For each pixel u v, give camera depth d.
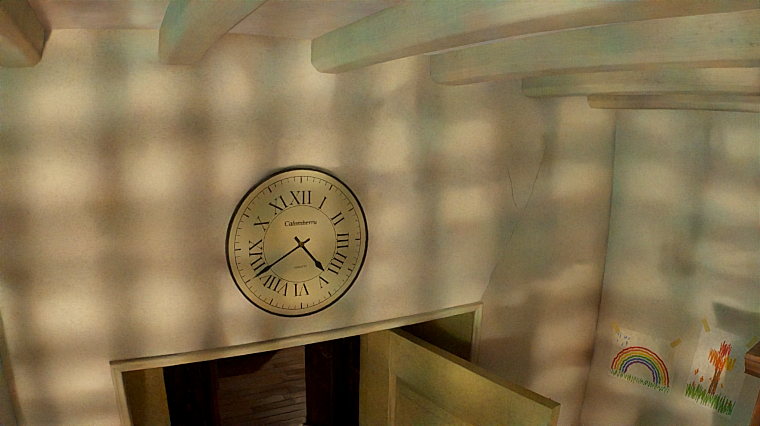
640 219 1.666
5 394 0.799
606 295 1.814
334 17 0.876
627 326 1.729
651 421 1.617
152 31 0.902
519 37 0.972
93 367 0.935
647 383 1.641
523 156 1.488
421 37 0.743
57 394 0.895
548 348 1.713
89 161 0.881
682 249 1.517
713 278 1.412
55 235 0.863
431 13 0.698
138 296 0.973
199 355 1.041
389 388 1.596
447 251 1.386
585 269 1.754
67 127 0.846
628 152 1.691
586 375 1.892
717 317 1.397
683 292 1.517
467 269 1.437
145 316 0.986
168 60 0.883
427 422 1.447
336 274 1.191
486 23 0.618
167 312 1.011
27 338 0.851
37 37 0.718
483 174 1.413
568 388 1.837
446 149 1.330
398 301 1.325
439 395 1.392
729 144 1.333
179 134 0.970
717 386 1.384
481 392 1.254
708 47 0.628
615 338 1.777
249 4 0.524
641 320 1.673
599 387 1.843
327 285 1.183
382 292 1.294
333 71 1.094
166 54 0.846
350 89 1.156
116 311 0.951
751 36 0.562
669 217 1.558
